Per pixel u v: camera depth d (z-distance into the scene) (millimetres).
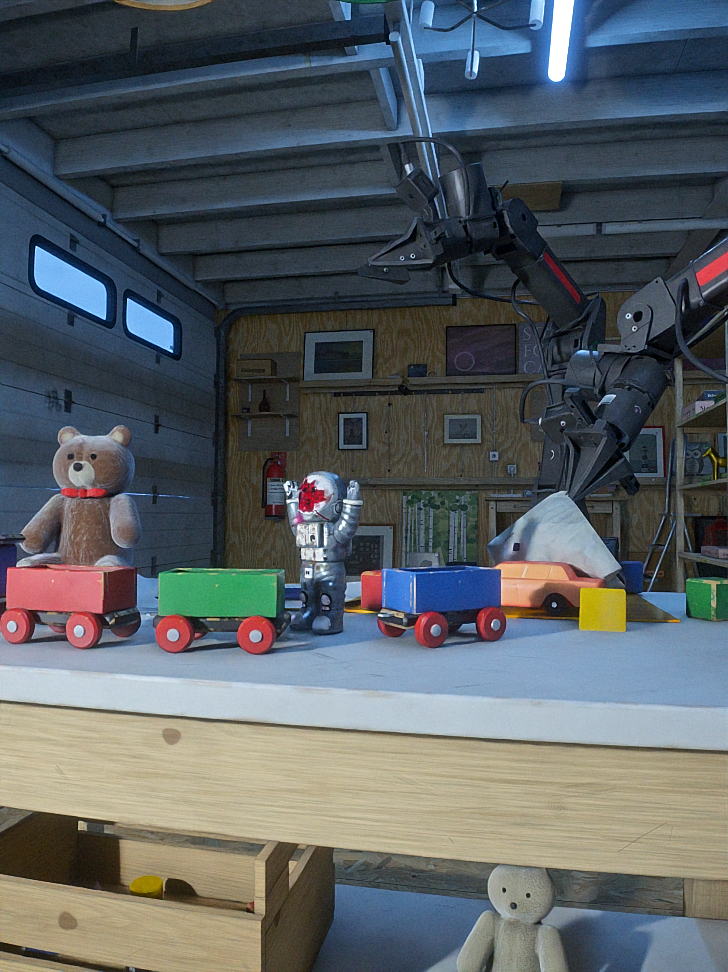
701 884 838
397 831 435
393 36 2063
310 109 3383
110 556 890
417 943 792
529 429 5515
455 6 2655
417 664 475
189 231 4776
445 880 1236
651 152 3619
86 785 479
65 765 482
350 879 1238
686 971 731
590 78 3112
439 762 431
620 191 4213
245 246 4706
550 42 2591
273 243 4653
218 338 5804
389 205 4501
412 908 867
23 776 489
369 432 5770
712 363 5224
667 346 818
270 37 2405
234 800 457
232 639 563
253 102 3346
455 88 3219
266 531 5922
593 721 377
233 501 5989
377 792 438
